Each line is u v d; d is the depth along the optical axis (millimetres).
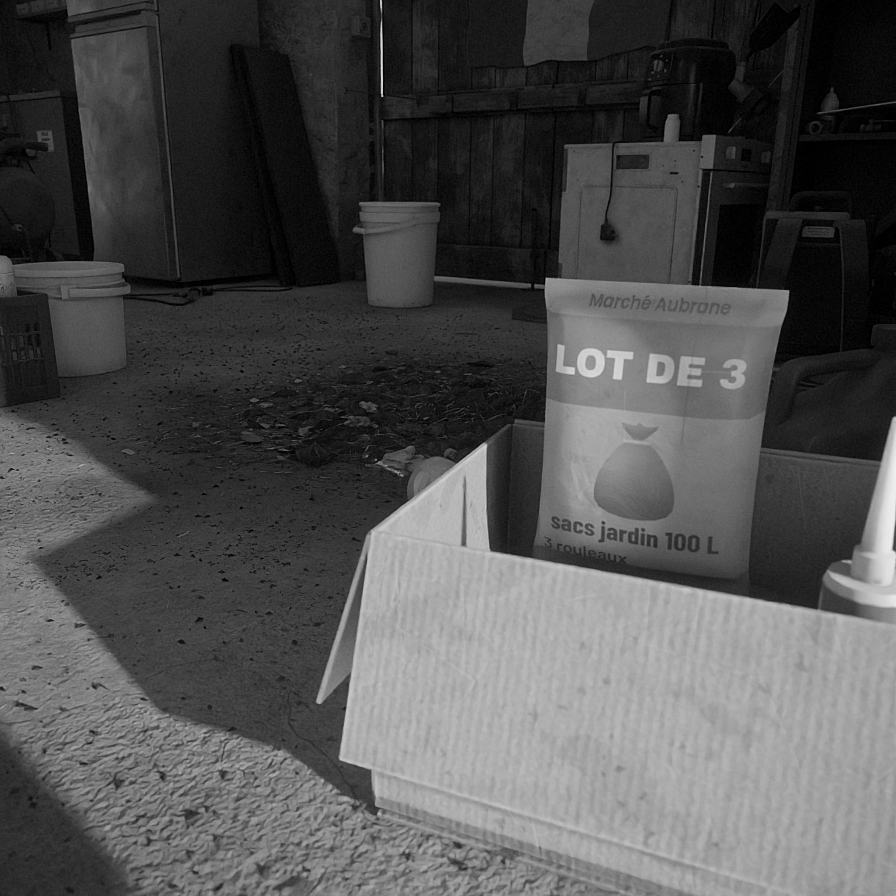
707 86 2686
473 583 502
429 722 506
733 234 2852
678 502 647
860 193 2602
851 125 2389
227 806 607
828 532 707
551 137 3579
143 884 538
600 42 3334
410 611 516
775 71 2983
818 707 430
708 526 649
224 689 748
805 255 2108
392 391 1855
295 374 2004
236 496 1215
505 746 488
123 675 768
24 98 4393
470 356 2254
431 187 3999
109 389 1845
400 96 3853
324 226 3909
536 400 1698
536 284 3999
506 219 3802
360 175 4032
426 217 3064
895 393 895
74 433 1515
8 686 749
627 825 460
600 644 472
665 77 2713
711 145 2575
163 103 3428
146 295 3425
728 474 633
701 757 449
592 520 684
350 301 3324
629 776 462
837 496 696
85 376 1967
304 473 1316
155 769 644
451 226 3986
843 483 691
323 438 1467
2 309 1647
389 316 2946
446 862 558
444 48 3778
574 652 477
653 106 2774
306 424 1583
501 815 551
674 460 638
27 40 5065
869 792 419
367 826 589
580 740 473
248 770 644
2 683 754
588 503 678
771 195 2817
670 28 3187
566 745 475
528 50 3526
